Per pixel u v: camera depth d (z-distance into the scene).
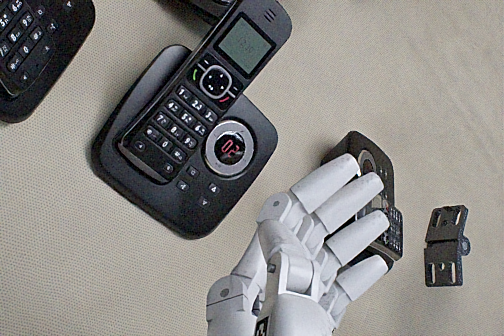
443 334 0.705
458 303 0.729
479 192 0.784
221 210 0.529
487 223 0.784
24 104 0.453
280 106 0.614
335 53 0.670
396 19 0.738
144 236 0.509
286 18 0.491
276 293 0.218
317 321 0.207
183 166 0.494
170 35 0.552
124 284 0.493
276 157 0.602
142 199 0.500
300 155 0.620
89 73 0.502
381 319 0.652
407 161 0.713
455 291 0.729
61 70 0.476
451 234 0.687
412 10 0.759
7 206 0.451
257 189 0.583
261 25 0.486
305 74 0.640
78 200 0.481
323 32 0.664
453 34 0.801
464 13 0.822
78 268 0.474
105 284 0.484
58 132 0.480
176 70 0.498
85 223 0.482
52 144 0.476
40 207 0.464
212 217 0.526
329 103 0.654
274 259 0.227
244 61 0.488
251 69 0.491
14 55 0.424
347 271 0.325
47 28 0.464
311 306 0.211
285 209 0.283
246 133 0.529
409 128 0.723
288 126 0.616
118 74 0.517
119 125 0.485
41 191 0.466
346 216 0.304
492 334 0.757
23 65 0.431
